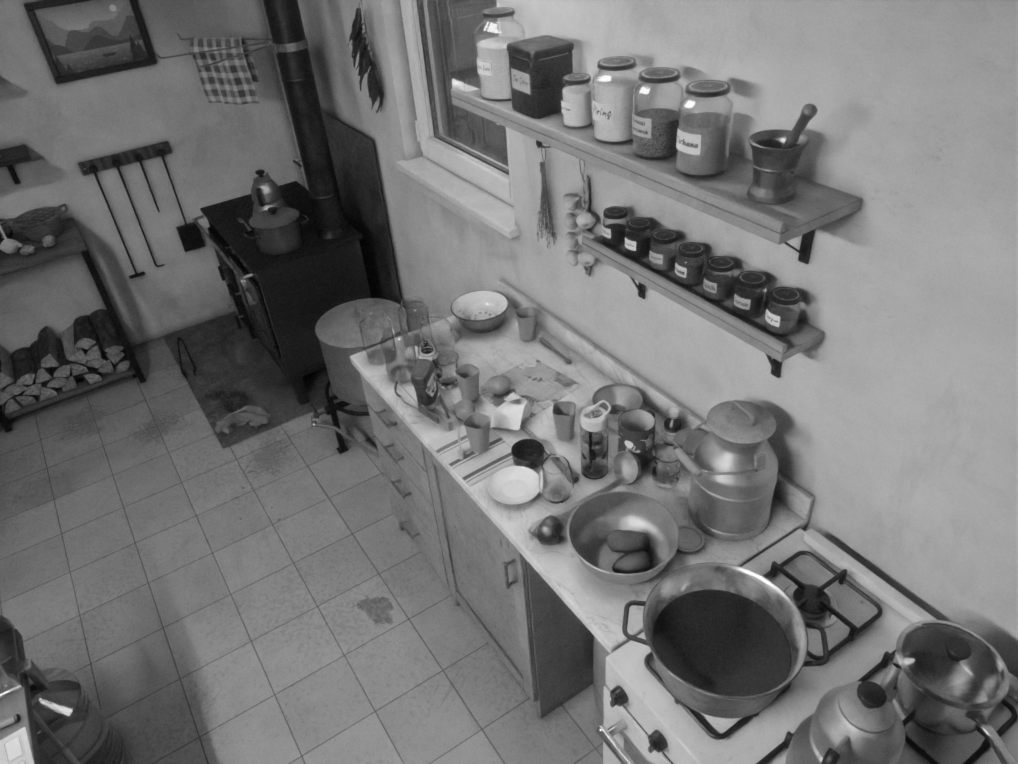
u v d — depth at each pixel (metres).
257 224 3.298
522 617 2.078
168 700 2.518
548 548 1.809
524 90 1.864
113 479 3.426
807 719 1.287
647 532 1.788
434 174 2.922
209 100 3.296
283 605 2.795
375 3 2.758
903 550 1.621
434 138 2.954
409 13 2.686
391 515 3.119
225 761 2.337
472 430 2.032
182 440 3.614
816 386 1.653
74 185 3.790
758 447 1.667
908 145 1.273
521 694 2.442
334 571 2.905
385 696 2.472
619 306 2.175
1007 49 1.095
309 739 2.373
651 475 1.980
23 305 3.922
